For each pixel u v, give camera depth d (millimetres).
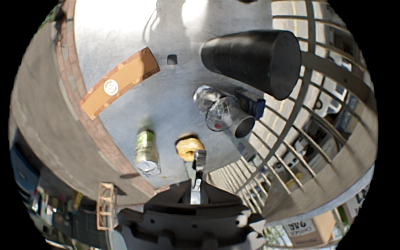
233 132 267
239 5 128
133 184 2024
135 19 114
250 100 258
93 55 123
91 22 64
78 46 84
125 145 307
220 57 148
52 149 692
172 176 522
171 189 76
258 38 73
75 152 1003
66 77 461
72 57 388
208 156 503
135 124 277
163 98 261
